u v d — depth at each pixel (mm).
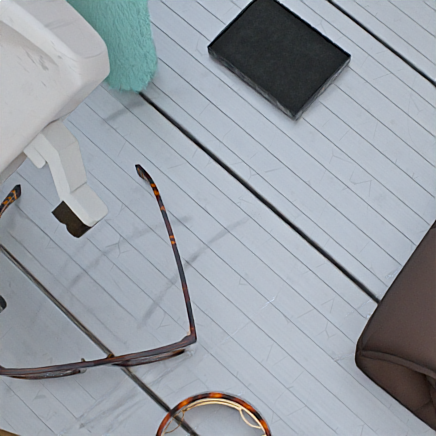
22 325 690
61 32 421
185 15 752
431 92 725
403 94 726
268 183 711
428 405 638
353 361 671
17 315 692
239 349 678
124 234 704
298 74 723
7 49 423
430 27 739
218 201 709
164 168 717
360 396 664
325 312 681
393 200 703
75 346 683
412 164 710
